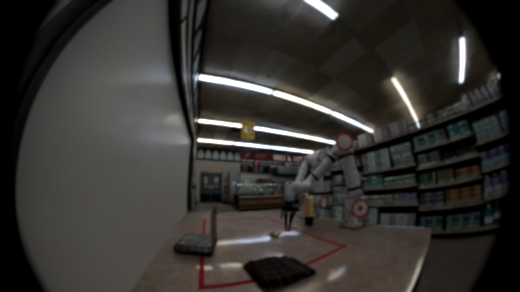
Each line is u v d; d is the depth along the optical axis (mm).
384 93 3076
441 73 1345
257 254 559
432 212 1147
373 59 2069
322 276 337
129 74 227
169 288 249
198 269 392
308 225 995
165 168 668
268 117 5197
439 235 762
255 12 1537
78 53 61
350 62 2349
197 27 1326
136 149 340
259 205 6412
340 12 1316
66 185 81
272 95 3867
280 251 583
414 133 1544
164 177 652
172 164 818
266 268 391
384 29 1286
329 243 601
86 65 88
